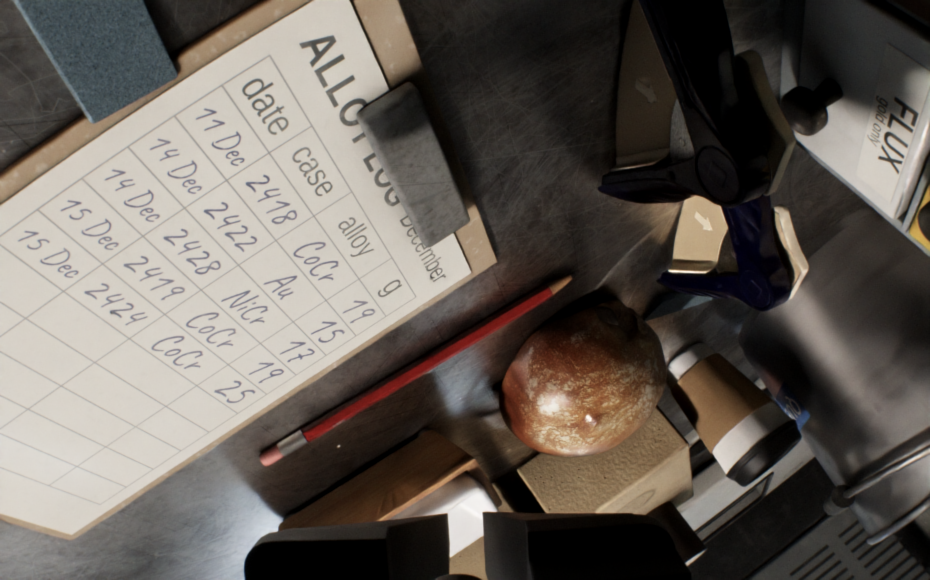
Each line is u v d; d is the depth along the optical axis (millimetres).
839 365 487
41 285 185
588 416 360
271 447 317
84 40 143
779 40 299
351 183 224
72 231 179
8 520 250
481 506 397
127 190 180
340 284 257
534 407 364
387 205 240
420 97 204
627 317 390
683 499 665
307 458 346
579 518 136
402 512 365
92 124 162
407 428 380
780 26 291
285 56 178
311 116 196
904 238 503
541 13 218
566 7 221
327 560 131
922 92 236
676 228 378
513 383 375
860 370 474
